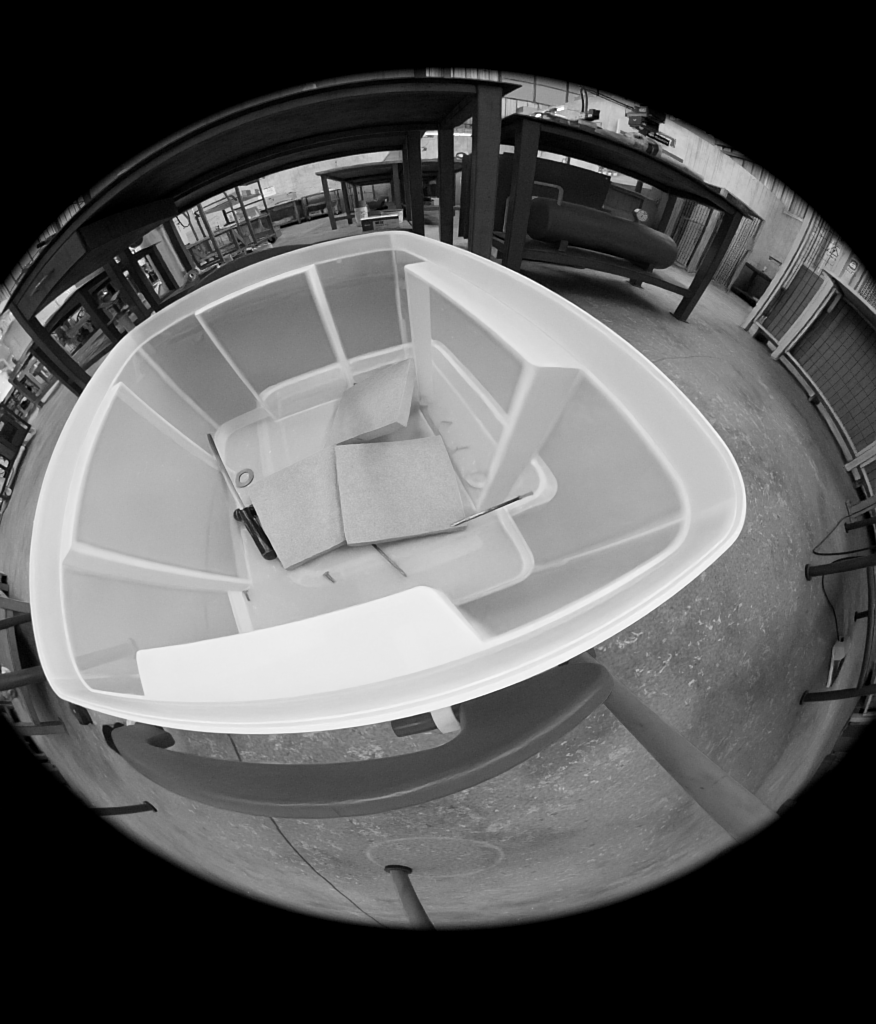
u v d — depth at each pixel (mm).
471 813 197
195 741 222
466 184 584
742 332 884
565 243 557
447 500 343
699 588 344
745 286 1686
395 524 324
